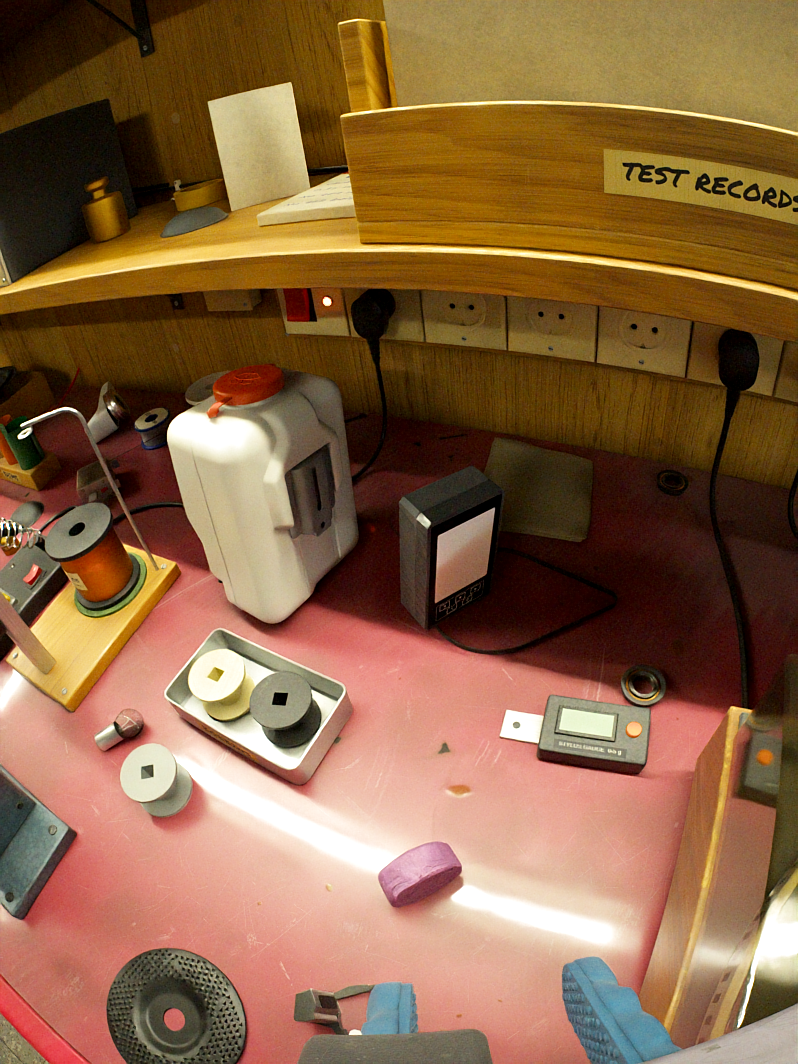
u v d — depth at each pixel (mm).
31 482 685
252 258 299
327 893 314
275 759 387
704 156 181
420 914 299
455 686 418
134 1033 234
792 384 420
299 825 351
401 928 293
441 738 388
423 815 348
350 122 233
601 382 549
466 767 370
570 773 354
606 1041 97
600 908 284
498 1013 246
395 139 232
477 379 611
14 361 989
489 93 221
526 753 371
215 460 375
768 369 423
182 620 496
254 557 421
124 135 550
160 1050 229
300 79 445
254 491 392
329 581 510
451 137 222
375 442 657
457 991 260
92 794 373
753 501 512
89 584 475
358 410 711
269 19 404
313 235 309
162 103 505
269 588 441
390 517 561
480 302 510
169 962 273
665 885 285
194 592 520
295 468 409
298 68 437
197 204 486
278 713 379
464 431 651
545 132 204
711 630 416
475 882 310
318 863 330
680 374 469
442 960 275
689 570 464
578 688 401
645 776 342
